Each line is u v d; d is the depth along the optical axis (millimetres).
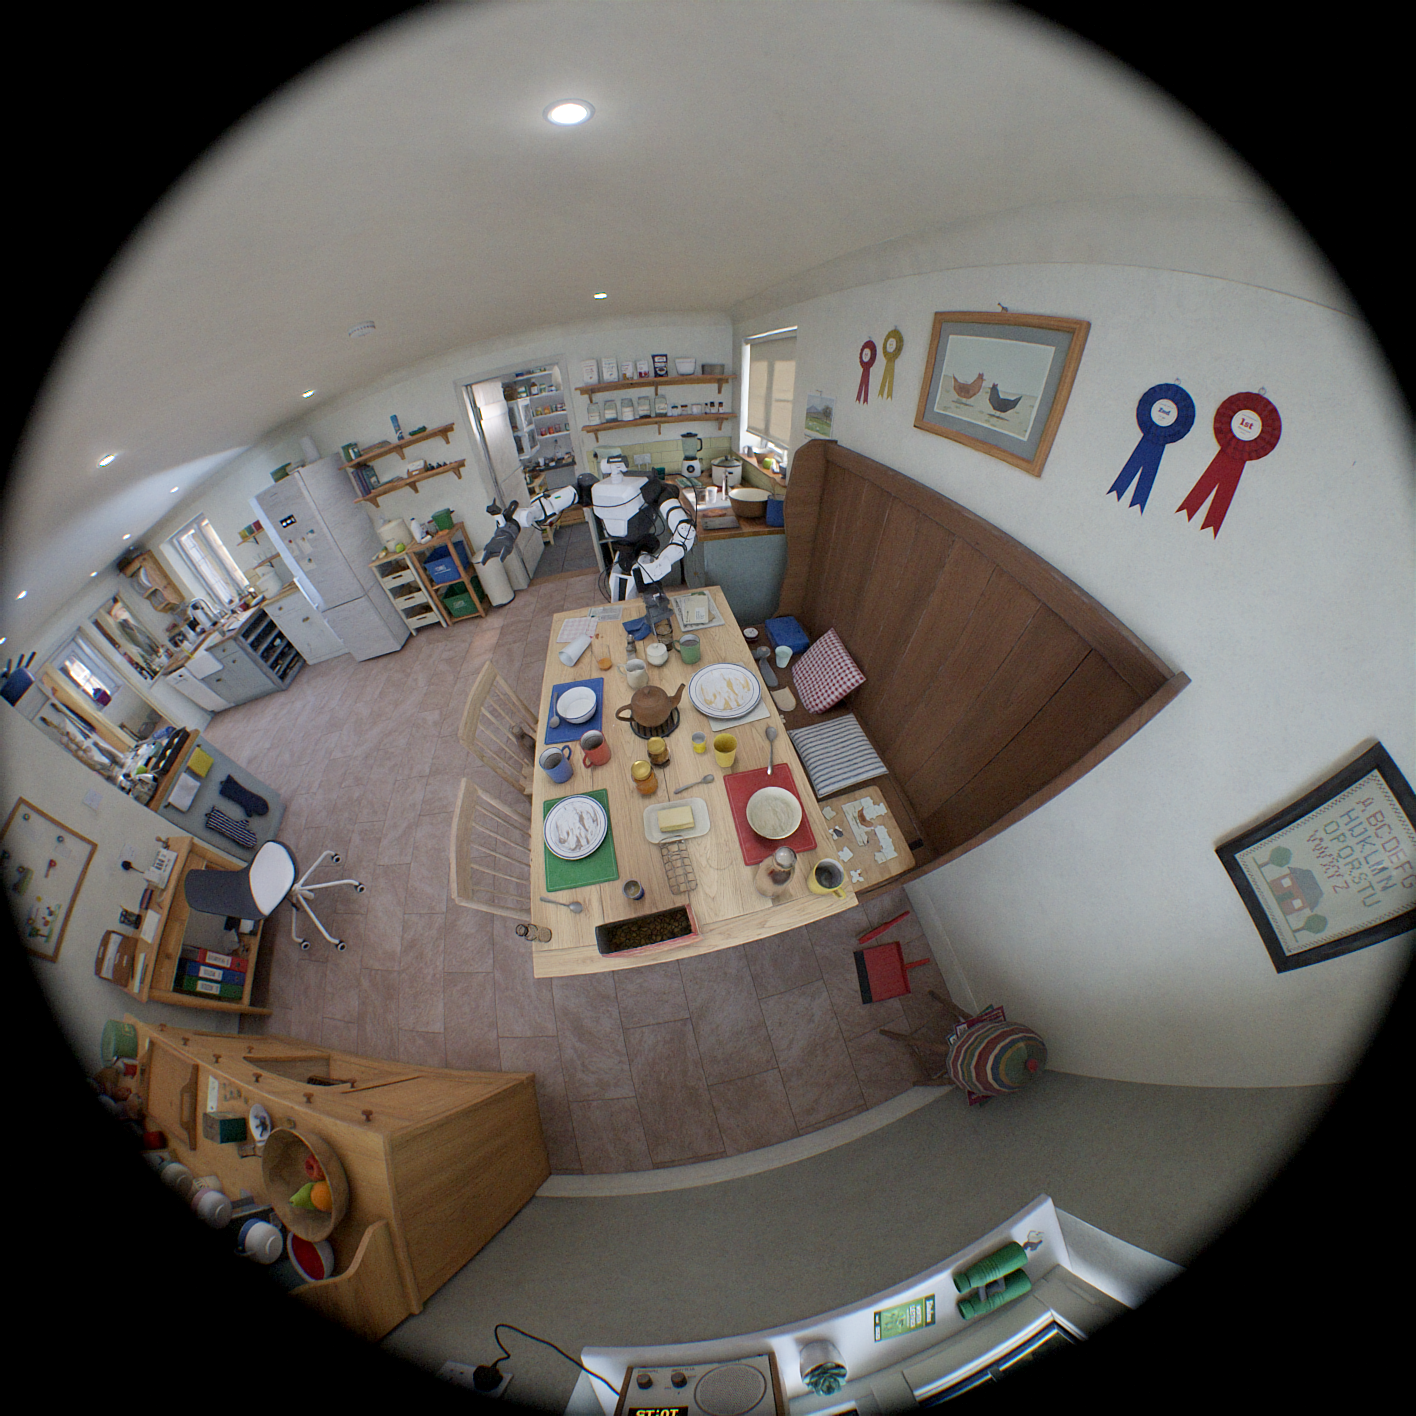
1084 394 400
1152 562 393
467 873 781
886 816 1267
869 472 1119
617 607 1685
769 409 1998
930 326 679
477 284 708
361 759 1877
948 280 539
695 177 348
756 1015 1122
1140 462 352
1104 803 558
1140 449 341
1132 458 364
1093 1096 328
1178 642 371
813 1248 254
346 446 1647
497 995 1100
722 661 1422
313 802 1599
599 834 923
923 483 974
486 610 3003
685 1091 905
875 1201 356
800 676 1736
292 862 978
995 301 464
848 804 1308
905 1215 278
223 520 1419
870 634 1409
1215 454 211
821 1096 872
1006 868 874
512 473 2896
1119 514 433
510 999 1098
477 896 1398
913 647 1156
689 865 837
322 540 1704
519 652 2610
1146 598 422
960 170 197
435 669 2499
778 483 2008
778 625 1935
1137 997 368
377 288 441
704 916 801
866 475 1141
